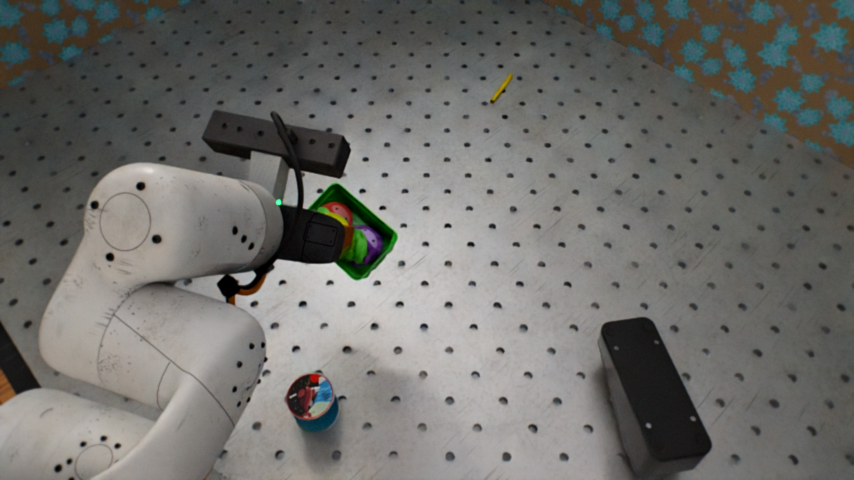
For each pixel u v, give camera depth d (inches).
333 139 19.13
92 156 41.36
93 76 46.26
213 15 50.75
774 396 31.19
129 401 31.70
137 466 11.81
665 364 28.72
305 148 19.15
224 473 28.71
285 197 39.14
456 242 36.98
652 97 44.52
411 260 36.23
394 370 32.14
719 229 37.51
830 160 40.77
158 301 14.22
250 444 29.90
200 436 12.92
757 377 31.80
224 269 16.50
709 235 37.19
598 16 48.16
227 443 29.94
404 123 43.07
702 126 42.73
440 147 41.67
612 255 36.36
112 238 13.80
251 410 30.91
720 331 33.37
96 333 13.79
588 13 48.71
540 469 29.13
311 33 49.65
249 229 16.49
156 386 13.51
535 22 49.94
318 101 44.47
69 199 39.14
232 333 13.91
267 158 19.41
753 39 40.04
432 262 36.14
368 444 29.87
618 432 30.15
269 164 19.41
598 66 46.62
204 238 14.42
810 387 31.46
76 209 38.66
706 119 43.14
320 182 39.87
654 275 35.52
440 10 50.99
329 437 30.08
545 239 37.08
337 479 28.91
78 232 37.59
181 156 41.31
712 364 32.24
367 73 46.28
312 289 35.09
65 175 40.36
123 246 13.74
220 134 19.74
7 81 45.29
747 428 30.23
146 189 13.65
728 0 39.73
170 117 43.57
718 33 41.59
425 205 38.69
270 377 31.95
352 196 28.15
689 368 32.11
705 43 42.74
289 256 19.80
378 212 38.38
